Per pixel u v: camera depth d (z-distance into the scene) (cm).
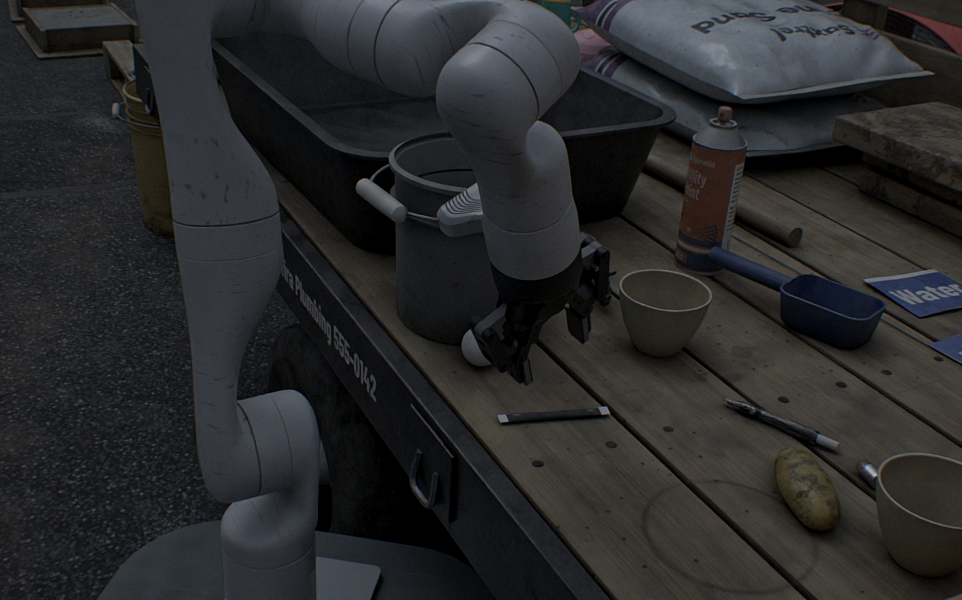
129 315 244.0
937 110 169.0
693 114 177.9
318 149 135.8
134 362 226.2
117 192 307.6
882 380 115.5
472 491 98.0
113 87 396.1
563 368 115.0
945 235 153.5
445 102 70.3
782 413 108.4
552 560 86.7
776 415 108.1
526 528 90.1
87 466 193.6
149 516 182.4
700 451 101.4
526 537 89.4
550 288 84.7
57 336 233.8
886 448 103.9
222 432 95.3
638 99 152.8
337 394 146.0
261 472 97.3
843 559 88.7
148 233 284.1
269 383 171.1
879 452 103.3
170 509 184.4
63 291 252.4
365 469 143.6
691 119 177.9
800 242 147.7
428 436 104.3
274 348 166.8
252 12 88.2
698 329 123.4
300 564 104.9
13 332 234.2
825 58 171.1
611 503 93.6
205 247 90.6
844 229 152.8
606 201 148.0
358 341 120.3
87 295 251.3
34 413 207.4
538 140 77.1
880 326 126.7
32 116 361.4
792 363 117.7
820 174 173.4
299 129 140.4
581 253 86.3
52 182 311.3
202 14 84.1
